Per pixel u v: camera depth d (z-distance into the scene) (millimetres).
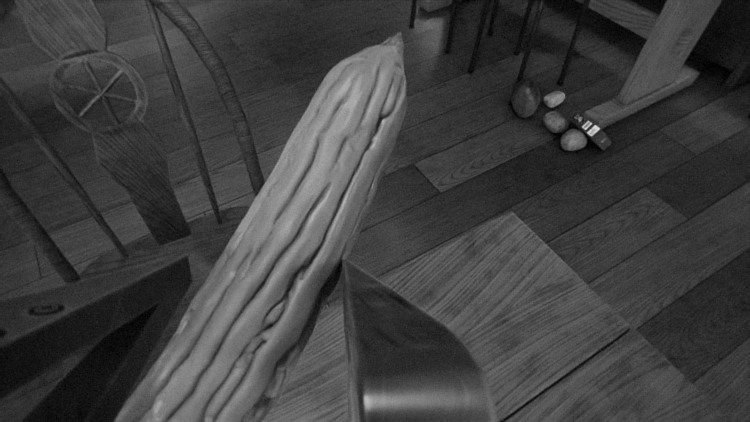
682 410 413
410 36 2186
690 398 419
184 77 1968
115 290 108
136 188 778
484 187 1582
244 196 1549
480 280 494
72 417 104
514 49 2120
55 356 91
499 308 474
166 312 133
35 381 1162
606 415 409
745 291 1335
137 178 769
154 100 1868
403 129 1768
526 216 1503
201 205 1523
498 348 447
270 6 2354
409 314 97
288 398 416
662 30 1545
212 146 1702
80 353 736
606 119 1733
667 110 1848
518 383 426
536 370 434
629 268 1381
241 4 2364
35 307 95
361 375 73
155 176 781
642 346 450
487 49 2119
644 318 1279
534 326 462
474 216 1502
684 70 1916
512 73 2002
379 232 1458
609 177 1615
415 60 2061
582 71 2014
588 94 1911
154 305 126
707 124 1795
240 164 1644
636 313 1288
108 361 114
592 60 2067
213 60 696
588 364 438
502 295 483
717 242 1443
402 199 1546
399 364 76
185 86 1928
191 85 1933
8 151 1676
